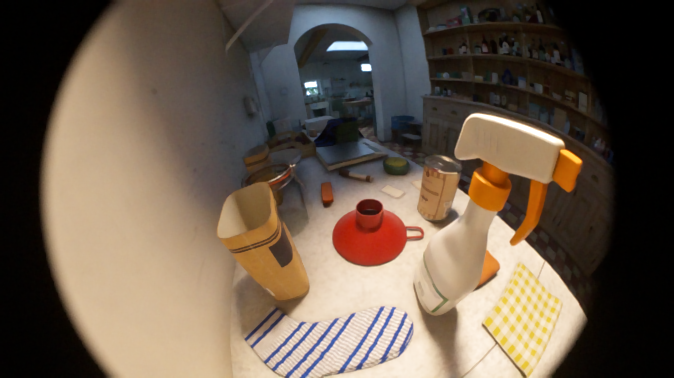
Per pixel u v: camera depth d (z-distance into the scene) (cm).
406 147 270.7
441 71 164.6
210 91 30.4
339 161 52.4
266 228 13.4
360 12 165.5
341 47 391.8
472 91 124.3
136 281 5.9
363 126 460.4
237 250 13.1
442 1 77.7
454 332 11.2
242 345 13.8
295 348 13.5
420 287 16.3
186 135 20.2
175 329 7.4
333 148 64.2
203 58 24.7
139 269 6.9
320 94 607.2
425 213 28.7
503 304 10.0
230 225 16.9
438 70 168.6
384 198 37.1
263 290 21.9
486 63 91.8
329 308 18.7
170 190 15.0
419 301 16.6
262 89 202.3
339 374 10.7
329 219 34.3
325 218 34.8
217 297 17.3
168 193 14.5
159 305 7.3
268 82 201.7
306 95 596.6
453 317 12.9
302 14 153.1
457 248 10.6
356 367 11.0
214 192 27.7
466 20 68.7
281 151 60.9
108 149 5.0
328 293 20.7
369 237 24.5
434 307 13.1
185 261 14.2
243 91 68.5
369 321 15.6
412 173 44.4
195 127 23.4
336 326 15.7
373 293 19.5
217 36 31.5
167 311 7.8
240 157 49.5
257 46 86.3
